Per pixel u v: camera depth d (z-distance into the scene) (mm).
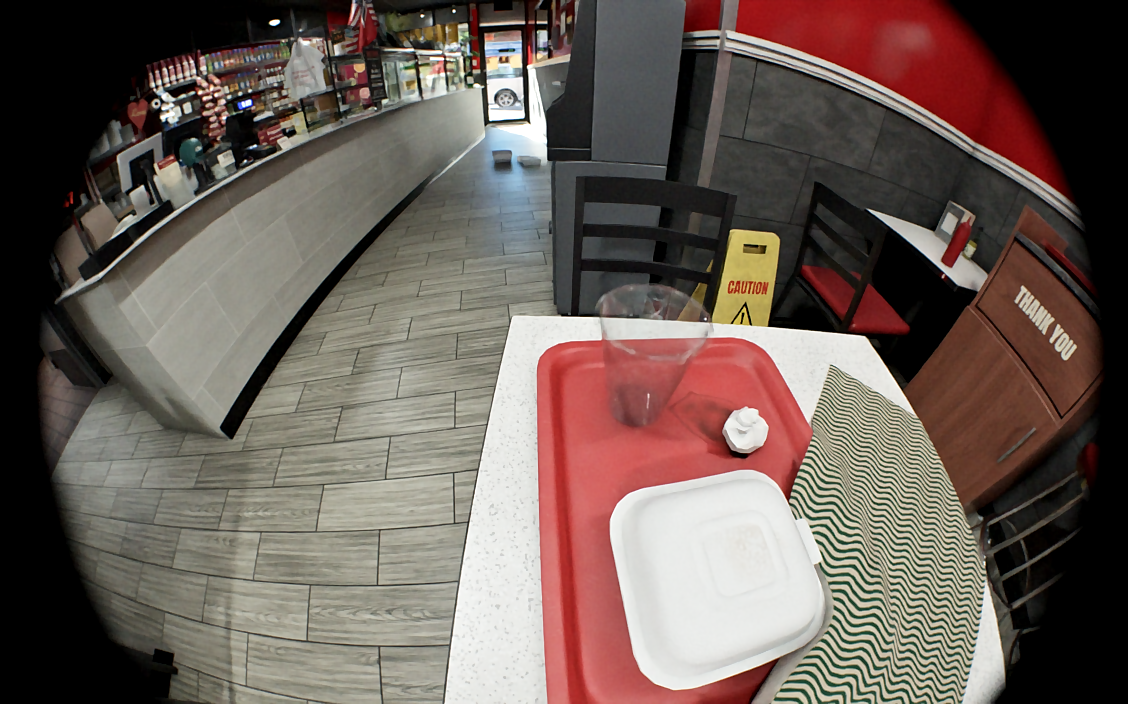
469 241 2279
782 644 178
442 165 3607
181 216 785
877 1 498
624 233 810
